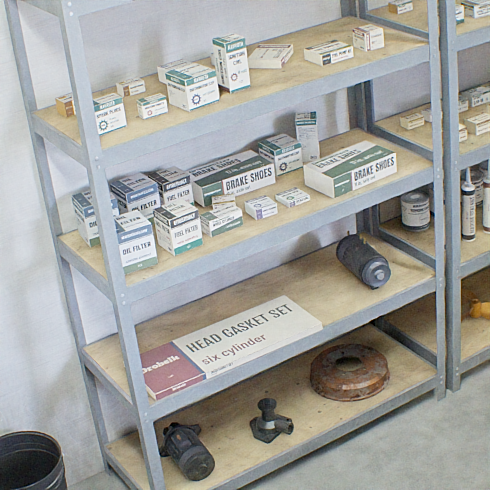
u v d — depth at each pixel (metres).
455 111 3.437
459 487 3.522
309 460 3.741
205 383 3.295
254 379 4.005
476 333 4.101
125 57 3.245
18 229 3.268
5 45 3.019
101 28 3.164
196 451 3.493
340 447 3.784
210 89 2.990
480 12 3.469
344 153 3.477
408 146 3.695
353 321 3.546
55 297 3.433
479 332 4.105
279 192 3.434
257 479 3.683
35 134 3.171
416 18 3.527
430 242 3.906
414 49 3.248
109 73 3.237
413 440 3.769
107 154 2.808
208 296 3.744
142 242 3.054
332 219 3.324
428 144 3.641
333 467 3.693
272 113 3.626
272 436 3.676
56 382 3.559
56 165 3.257
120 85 3.138
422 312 4.277
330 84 3.122
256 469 3.563
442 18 3.287
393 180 3.423
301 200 3.344
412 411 3.916
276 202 3.373
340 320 3.518
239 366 3.351
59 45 3.111
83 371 3.576
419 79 3.930
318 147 3.593
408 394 3.846
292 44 3.320
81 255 3.206
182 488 3.504
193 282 3.714
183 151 3.490
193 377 3.280
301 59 3.267
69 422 3.650
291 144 3.525
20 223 3.264
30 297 3.382
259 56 3.247
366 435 3.826
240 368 3.350
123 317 3.030
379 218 4.073
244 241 3.171
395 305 3.628
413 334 4.147
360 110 3.791
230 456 3.624
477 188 4.065
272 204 3.286
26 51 3.062
